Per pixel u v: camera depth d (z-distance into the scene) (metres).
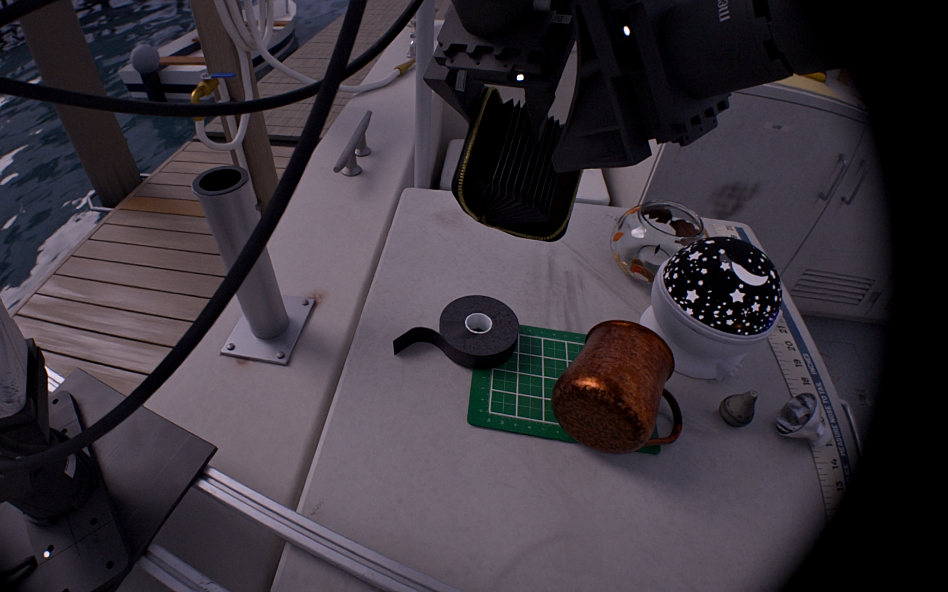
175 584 0.292
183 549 0.379
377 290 0.538
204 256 2.114
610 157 0.273
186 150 2.946
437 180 1.811
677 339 0.419
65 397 0.389
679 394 0.421
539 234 0.387
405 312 0.510
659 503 0.345
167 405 0.492
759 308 0.362
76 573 0.278
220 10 0.896
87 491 0.321
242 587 0.357
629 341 0.367
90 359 1.666
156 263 2.085
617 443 0.342
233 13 0.912
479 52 0.294
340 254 0.681
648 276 0.501
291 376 0.519
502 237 0.608
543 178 0.366
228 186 0.448
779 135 1.114
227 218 0.422
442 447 0.391
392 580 0.297
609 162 0.262
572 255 0.578
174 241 2.206
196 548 0.380
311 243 0.702
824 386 0.413
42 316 1.837
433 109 1.456
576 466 0.374
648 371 0.345
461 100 0.348
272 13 1.083
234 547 0.382
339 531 0.340
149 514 0.323
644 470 0.367
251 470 0.437
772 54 0.184
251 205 0.436
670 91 0.221
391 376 0.447
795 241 1.324
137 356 1.677
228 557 0.375
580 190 1.515
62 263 2.105
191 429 0.470
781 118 1.081
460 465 0.379
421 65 0.598
